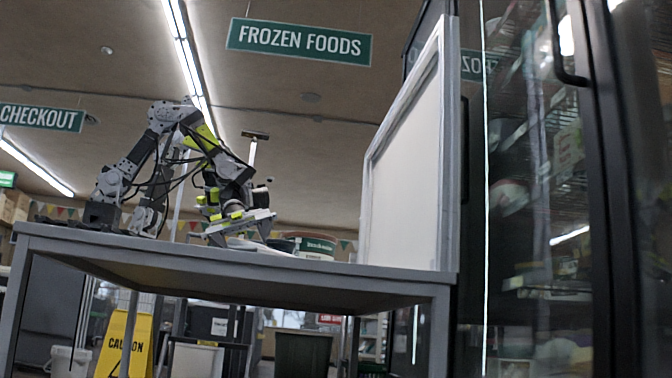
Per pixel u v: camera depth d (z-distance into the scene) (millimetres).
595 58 786
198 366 2743
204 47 4927
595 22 792
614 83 730
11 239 1049
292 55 3787
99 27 4660
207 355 2763
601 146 760
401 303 1386
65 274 3914
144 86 5826
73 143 7944
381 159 2158
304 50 3811
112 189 1284
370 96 5656
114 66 5398
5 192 10802
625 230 666
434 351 1065
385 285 1095
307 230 12239
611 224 702
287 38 3827
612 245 693
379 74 5179
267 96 5862
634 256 646
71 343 3741
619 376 627
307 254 1645
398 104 1770
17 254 1000
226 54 5031
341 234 12300
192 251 1049
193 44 4885
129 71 5492
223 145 1655
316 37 3857
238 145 7446
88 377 4027
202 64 5253
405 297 1354
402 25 4337
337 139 6924
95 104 6407
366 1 4065
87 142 7844
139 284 2018
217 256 1054
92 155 8460
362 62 3834
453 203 1163
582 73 826
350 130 6599
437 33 1355
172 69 5395
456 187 1176
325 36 3869
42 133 7604
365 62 3836
